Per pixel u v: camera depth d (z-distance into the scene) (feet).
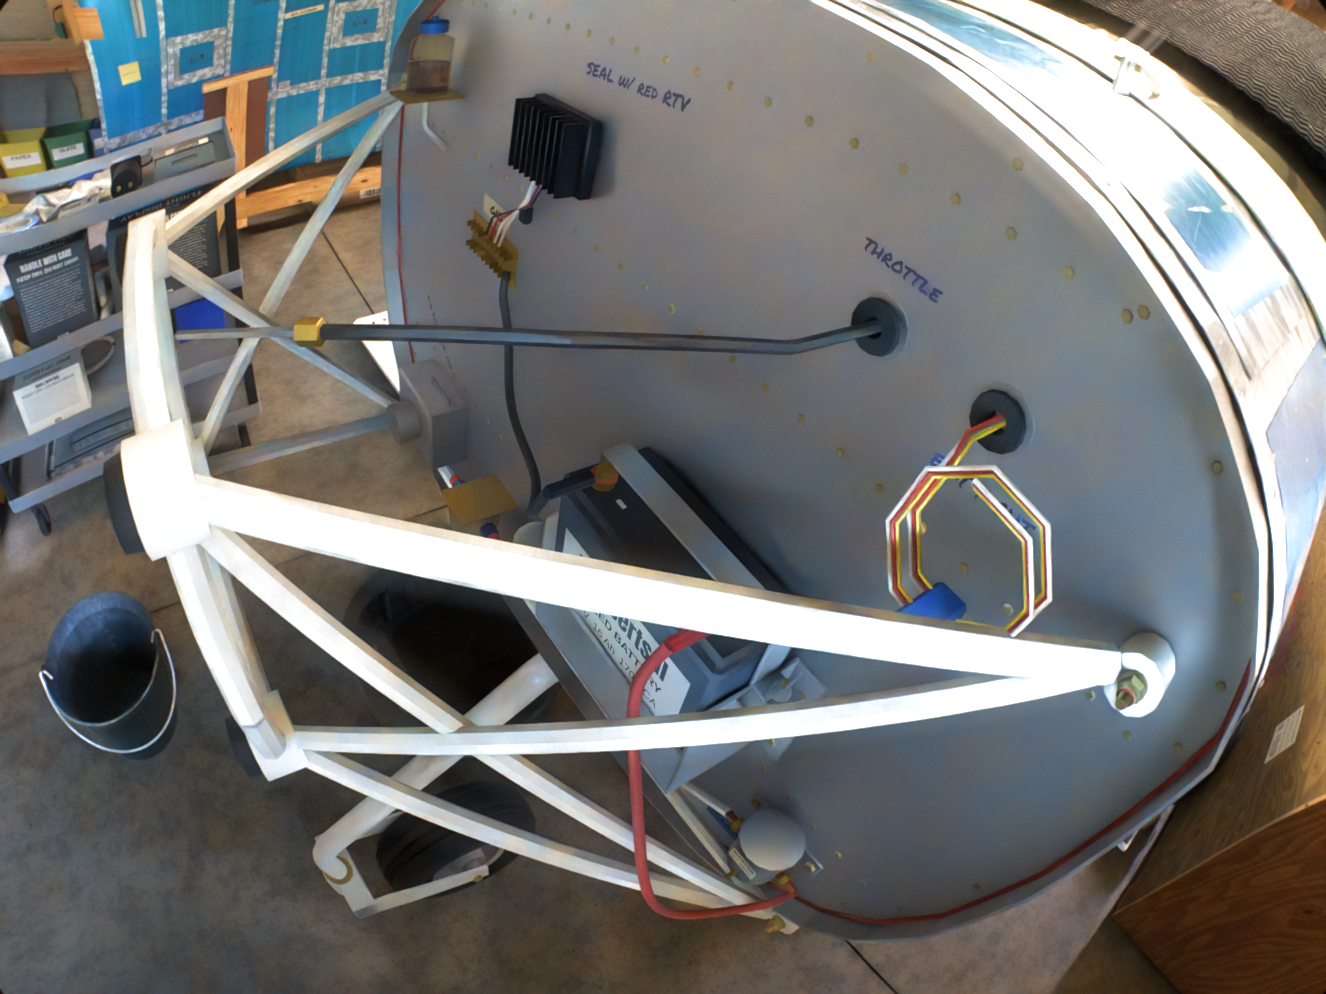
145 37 5.511
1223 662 0.788
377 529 0.841
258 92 7.111
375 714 4.028
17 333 3.726
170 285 4.371
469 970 3.436
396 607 5.051
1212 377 0.686
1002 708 1.183
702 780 2.192
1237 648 0.763
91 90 9.917
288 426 6.322
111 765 3.589
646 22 1.354
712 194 1.391
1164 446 0.821
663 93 1.398
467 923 3.661
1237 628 0.760
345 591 5.191
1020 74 1.045
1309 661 3.940
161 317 1.551
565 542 1.786
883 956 3.853
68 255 3.501
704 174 1.390
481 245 2.298
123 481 0.763
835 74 1.055
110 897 2.945
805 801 1.770
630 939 3.784
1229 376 0.719
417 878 3.200
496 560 0.843
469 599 5.251
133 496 0.758
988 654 0.858
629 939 3.783
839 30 1.008
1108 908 4.093
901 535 1.278
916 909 1.516
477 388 2.687
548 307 2.065
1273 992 2.901
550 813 4.308
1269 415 0.798
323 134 1.867
